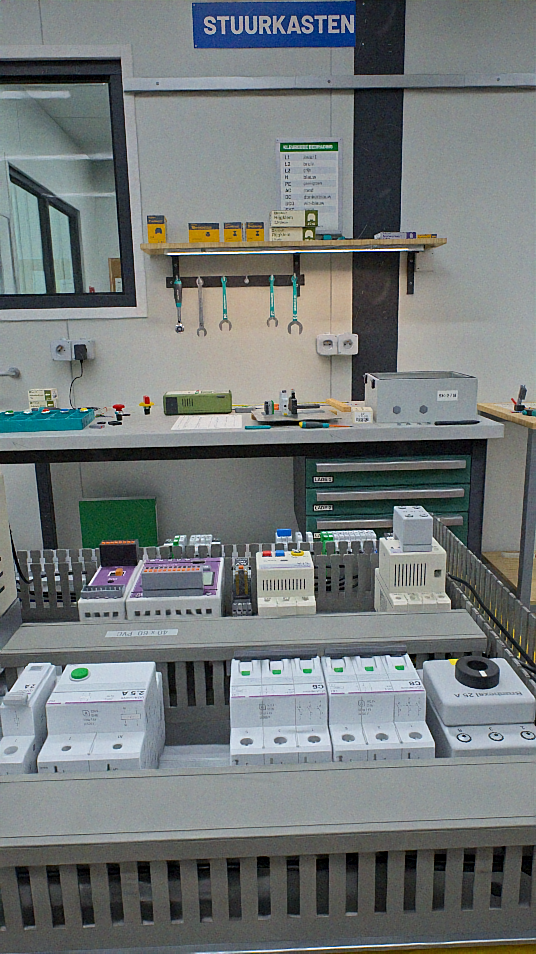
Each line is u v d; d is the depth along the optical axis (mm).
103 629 465
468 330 2517
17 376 2501
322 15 2257
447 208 2415
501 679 379
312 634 451
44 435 1873
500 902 304
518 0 2268
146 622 474
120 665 392
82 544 2492
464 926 291
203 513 2650
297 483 2314
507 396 2580
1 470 2585
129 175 2351
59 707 353
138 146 2336
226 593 618
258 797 296
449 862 283
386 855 298
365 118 2334
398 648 393
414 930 290
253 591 618
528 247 2455
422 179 2390
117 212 2416
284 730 355
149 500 2465
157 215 2258
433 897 308
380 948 287
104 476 2603
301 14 2255
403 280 2468
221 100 2311
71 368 2510
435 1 2261
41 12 2233
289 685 366
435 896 308
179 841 273
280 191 2373
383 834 275
